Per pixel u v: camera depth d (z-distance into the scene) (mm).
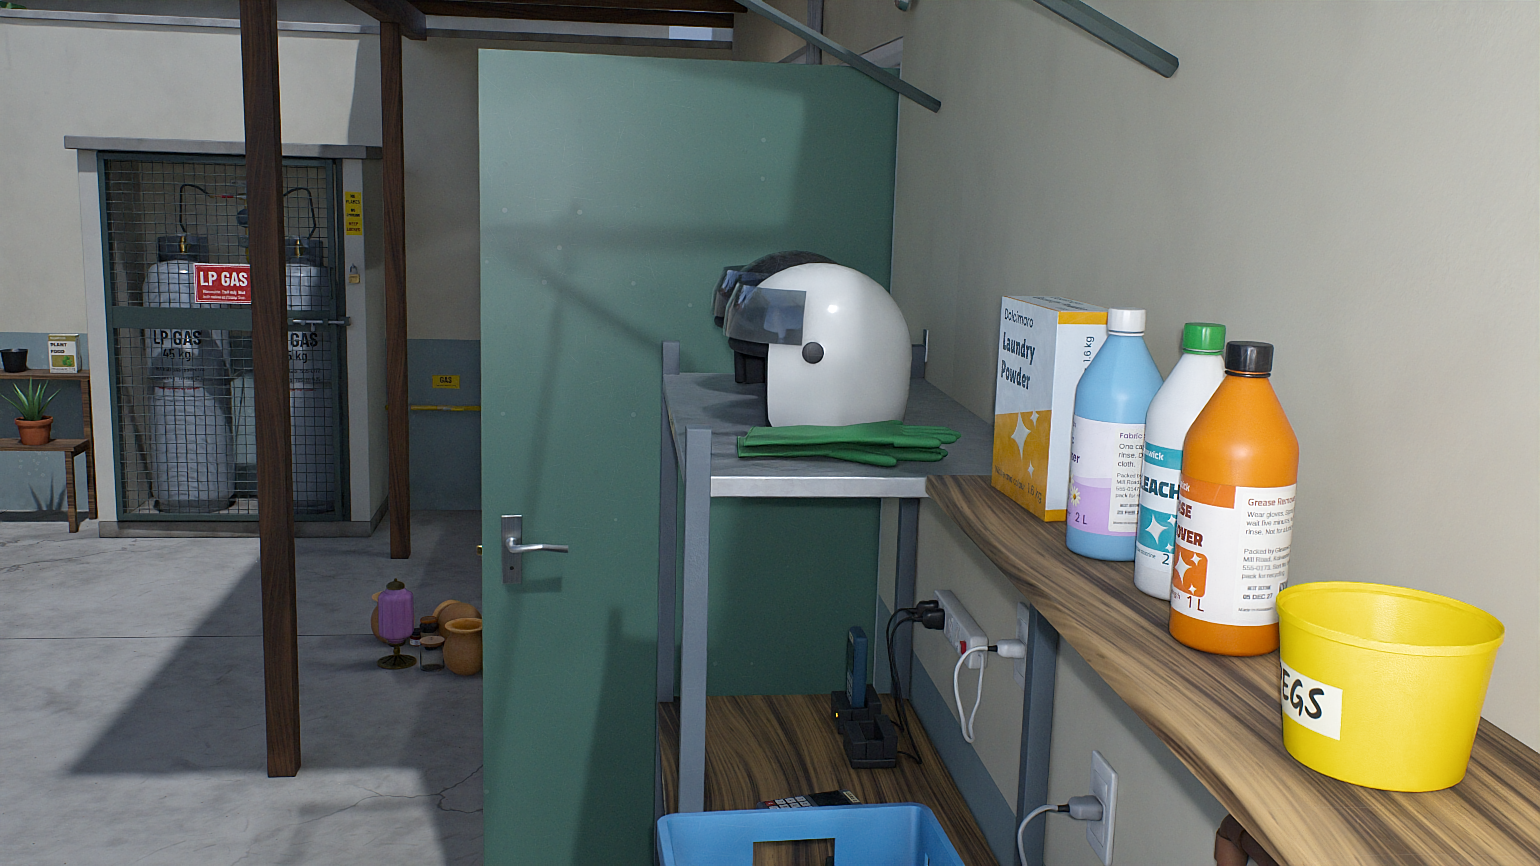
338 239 6583
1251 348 1054
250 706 4729
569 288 2944
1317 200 1204
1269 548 1057
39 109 6852
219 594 5905
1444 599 915
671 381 2541
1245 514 1050
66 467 6714
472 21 10047
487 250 2897
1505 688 948
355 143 7046
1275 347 1276
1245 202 1340
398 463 6417
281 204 3956
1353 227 1145
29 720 4567
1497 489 958
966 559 2370
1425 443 1042
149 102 6903
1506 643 947
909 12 2871
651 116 2915
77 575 6111
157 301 6650
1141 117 1605
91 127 6893
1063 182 1879
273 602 4104
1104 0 1730
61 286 7008
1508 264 948
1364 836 787
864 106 3001
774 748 2535
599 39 7072
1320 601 938
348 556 6515
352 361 6685
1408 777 842
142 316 6510
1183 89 1488
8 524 6893
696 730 1836
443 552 6626
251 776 4202
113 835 3823
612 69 2883
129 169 6810
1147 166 1585
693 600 1804
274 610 4108
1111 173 1699
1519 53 940
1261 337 1304
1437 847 777
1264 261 1300
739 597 3142
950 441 1877
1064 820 1853
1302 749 877
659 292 2984
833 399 2040
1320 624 940
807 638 3192
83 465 7173
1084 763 1777
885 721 2512
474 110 7083
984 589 2255
